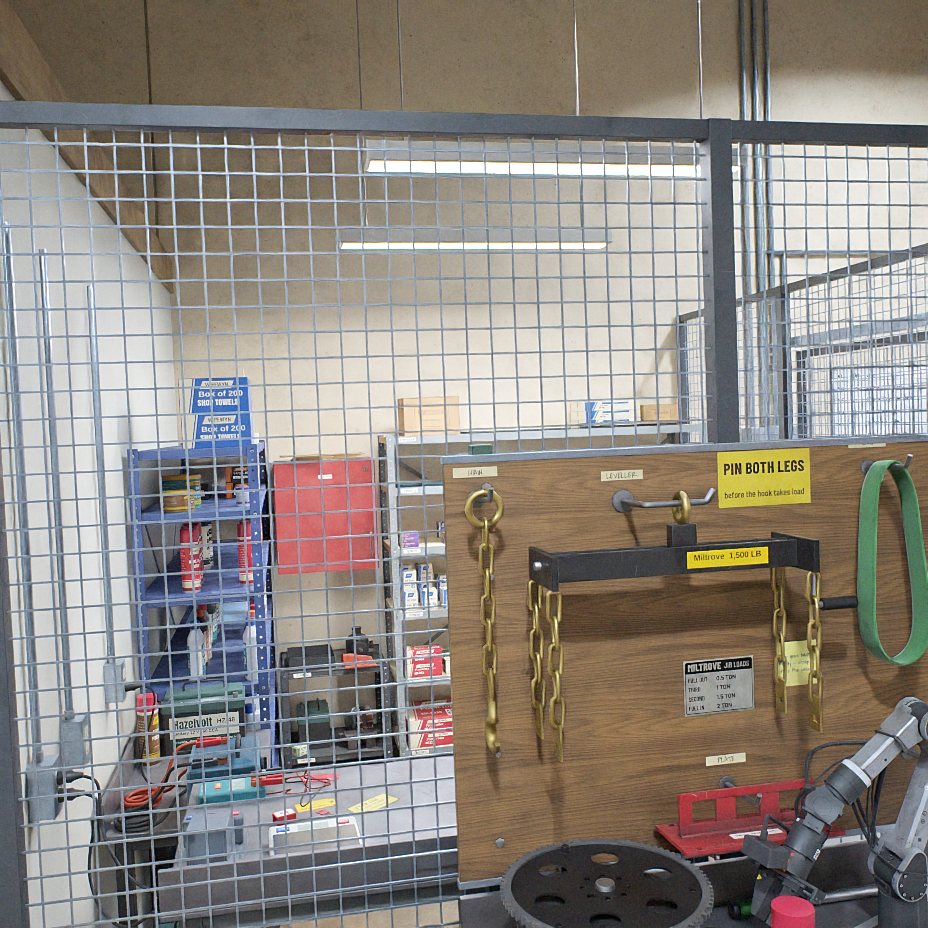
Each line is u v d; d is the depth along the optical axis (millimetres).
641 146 2947
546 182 5429
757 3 5647
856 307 5846
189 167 5039
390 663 5244
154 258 4290
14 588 1911
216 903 1824
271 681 4890
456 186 5327
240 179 5093
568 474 1763
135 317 3752
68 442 2460
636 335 5569
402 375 5303
